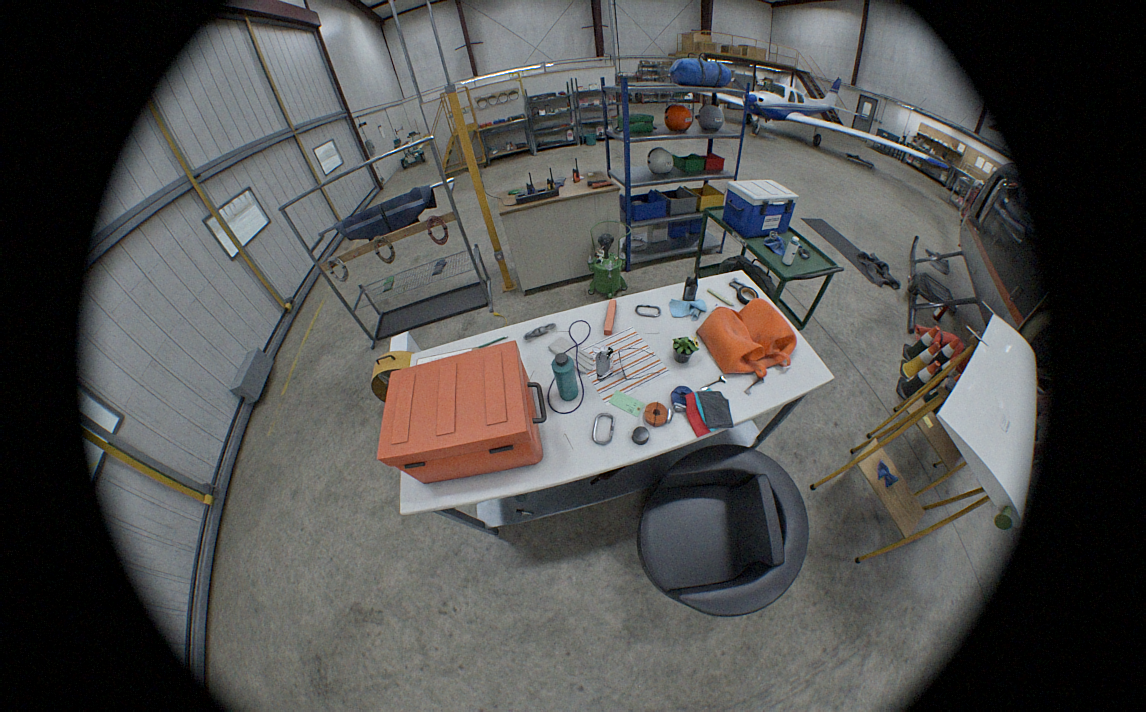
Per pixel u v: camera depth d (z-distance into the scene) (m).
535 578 1.452
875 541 1.144
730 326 1.136
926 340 1.644
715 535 1.120
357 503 1.807
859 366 1.929
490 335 1.372
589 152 6.102
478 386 0.880
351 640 1.187
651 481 1.507
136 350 1.155
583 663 1.126
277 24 2.339
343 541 1.623
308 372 2.773
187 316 1.788
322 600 1.339
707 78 1.720
